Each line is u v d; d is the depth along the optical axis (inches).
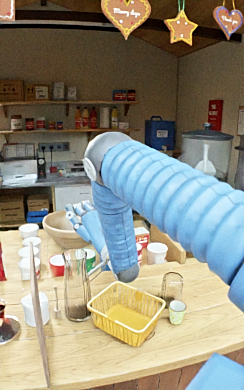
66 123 111.86
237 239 9.69
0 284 33.27
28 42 98.29
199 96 101.65
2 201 99.51
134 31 103.02
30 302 26.46
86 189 96.93
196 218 11.55
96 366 21.82
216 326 26.33
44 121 103.68
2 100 95.40
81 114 106.34
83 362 22.22
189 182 12.55
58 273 36.02
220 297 31.06
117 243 25.55
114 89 112.35
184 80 111.87
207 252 10.95
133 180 15.13
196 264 38.76
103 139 18.55
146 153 16.02
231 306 29.30
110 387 41.67
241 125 79.17
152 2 75.18
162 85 116.73
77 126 106.62
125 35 29.22
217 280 34.59
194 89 104.71
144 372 21.78
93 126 108.12
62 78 105.90
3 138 107.24
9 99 96.03
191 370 45.72
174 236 13.16
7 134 104.52
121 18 28.48
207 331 25.71
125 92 107.40
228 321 26.93
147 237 46.82
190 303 30.25
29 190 116.40
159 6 76.28
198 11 71.18
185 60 108.93
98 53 106.18
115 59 108.55
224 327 26.09
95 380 20.64
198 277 35.47
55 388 19.90
